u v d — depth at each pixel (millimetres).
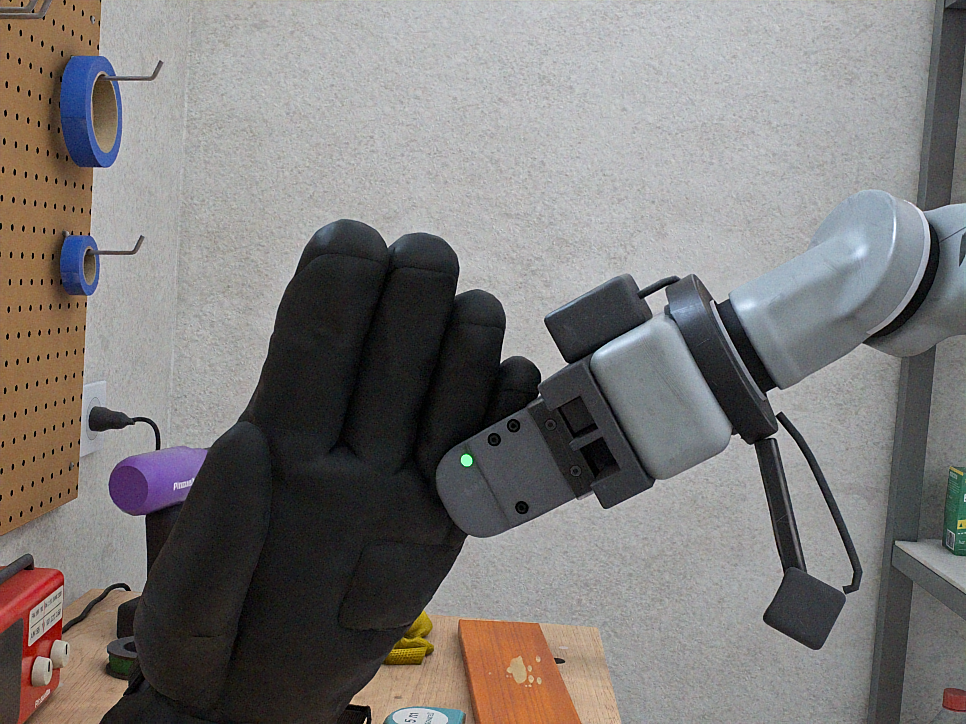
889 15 1694
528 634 1296
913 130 1704
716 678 1765
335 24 1716
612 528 1754
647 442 434
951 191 1708
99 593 1399
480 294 461
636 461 436
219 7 1719
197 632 443
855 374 1729
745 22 1700
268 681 487
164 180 1659
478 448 469
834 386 1731
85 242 1233
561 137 1718
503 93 1716
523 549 1760
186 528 428
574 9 1706
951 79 1646
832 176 1711
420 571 493
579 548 1758
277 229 1738
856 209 450
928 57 1697
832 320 439
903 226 425
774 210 1717
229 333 1750
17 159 1118
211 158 1734
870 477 1739
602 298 464
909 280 425
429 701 1124
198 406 1759
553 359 1740
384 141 1726
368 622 491
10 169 1105
